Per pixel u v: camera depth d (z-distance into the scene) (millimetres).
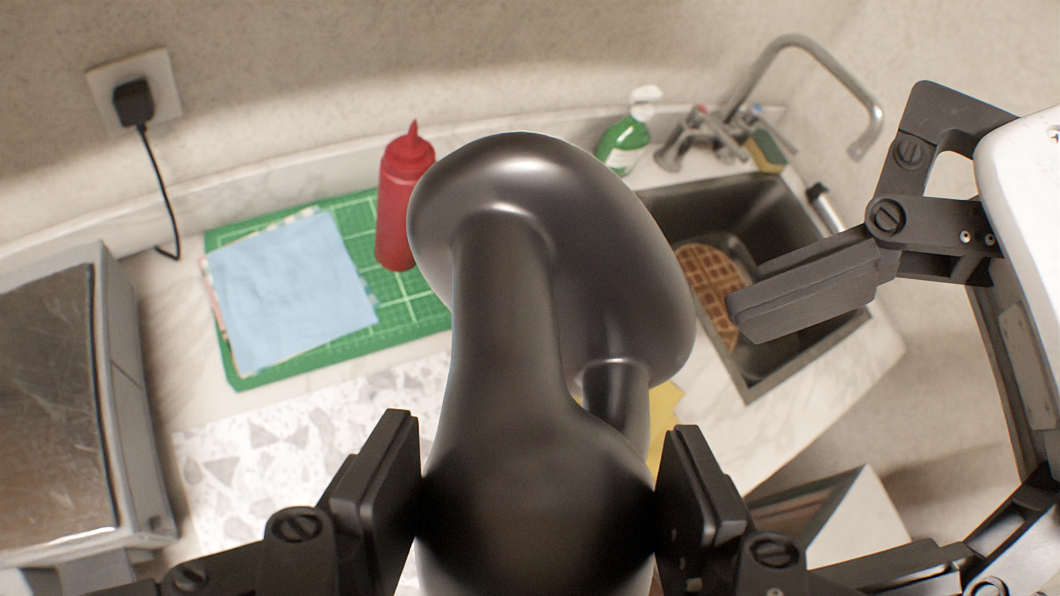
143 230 475
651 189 764
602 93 685
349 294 547
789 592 60
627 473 110
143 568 349
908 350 785
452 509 104
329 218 586
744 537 82
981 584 62
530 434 110
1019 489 75
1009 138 66
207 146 458
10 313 301
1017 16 427
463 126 614
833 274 97
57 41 261
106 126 352
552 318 141
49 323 313
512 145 146
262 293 518
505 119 640
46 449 268
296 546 68
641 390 193
